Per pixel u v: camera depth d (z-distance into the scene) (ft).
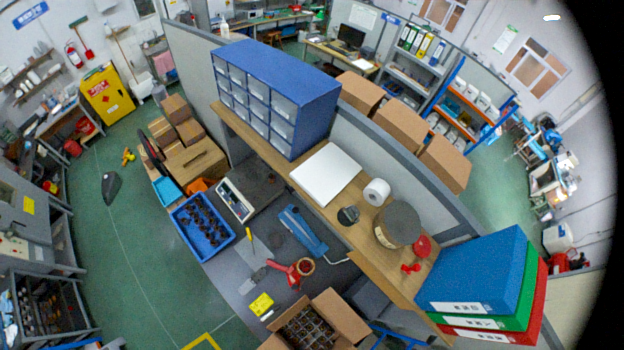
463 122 5.101
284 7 11.071
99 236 5.639
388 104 1.996
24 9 2.389
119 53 7.174
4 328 1.398
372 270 1.906
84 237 5.548
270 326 2.046
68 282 4.223
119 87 7.449
